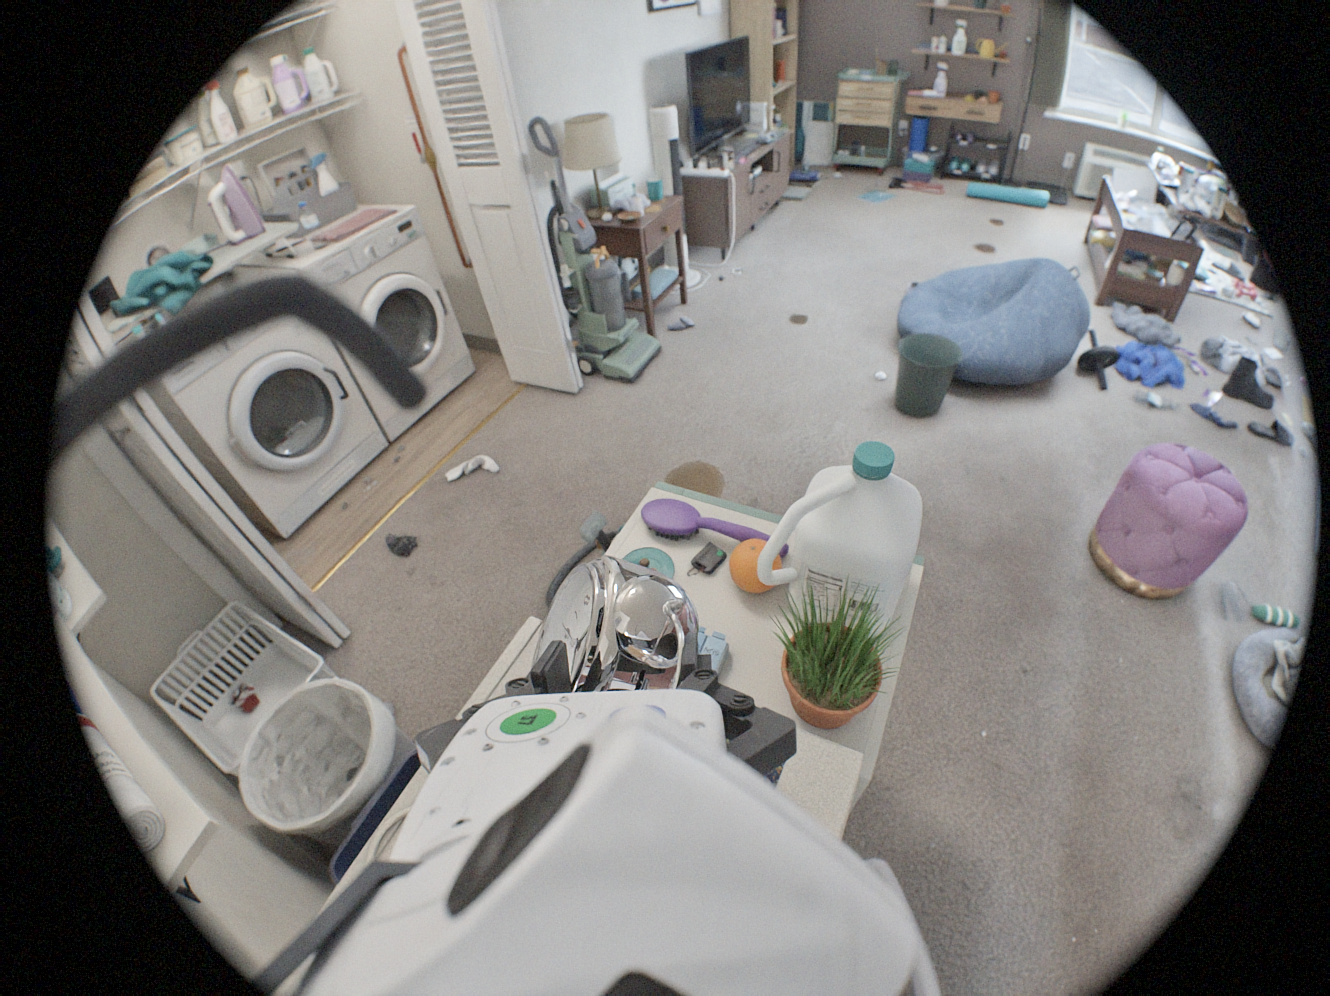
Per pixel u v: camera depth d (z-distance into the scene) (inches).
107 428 47.67
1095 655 59.69
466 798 6.03
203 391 65.33
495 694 24.27
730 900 2.90
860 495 24.22
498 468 89.24
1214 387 91.05
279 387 89.52
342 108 80.82
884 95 158.73
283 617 71.80
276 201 79.86
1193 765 49.65
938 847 48.61
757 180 140.59
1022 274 91.62
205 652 59.57
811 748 21.63
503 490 86.48
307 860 46.42
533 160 91.15
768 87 143.27
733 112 135.63
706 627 30.23
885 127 165.49
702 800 3.00
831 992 2.97
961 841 48.69
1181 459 58.56
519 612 70.63
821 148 186.76
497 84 65.93
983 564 69.78
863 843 49.63
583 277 96.36
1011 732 55.10
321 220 84.08
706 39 128.52
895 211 154.35
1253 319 105.51
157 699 52.86
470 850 3.50
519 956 2.74
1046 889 44.76
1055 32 134.22
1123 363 93.97
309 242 80.37
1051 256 129.94
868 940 3.05
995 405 91.21
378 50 76.46
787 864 3.02
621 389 102.64
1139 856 44.98
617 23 98.08
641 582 11.90
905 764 54.20
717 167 127.29
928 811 50.91
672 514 34.32
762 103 143.80
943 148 174.64
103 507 48.25
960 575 68.98
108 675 50.56
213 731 59.47
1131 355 95.40
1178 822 46.20
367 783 42.03
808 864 3.08
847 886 3.14
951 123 168.17
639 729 3.16
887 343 106.29
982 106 154.18
